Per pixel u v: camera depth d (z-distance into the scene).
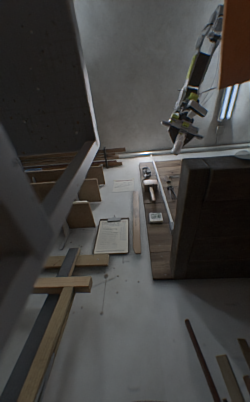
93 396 0.552
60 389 0.572
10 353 0.664
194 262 0.733
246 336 0.639
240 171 0.454
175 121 0.724
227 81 0.417
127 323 0.710
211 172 0.461
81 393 0.560
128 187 1.615
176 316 0.714
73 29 0.295
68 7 0.279
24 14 0.284
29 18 0.287
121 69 1.734
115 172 1.917
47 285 0.731
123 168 1.985
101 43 1.618
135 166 2.000
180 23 1.527
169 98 1.881
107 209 1.367
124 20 1.522
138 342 0.655
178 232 0.640
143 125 2.057
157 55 1.663
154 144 2.194
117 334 0.682
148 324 0.700
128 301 0.780
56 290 0.740
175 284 0.824
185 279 0.839
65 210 0.214
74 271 0.934
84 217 1.132
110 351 0.641
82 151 0.350
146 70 1.735
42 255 0.156
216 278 0.826
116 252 0.991
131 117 2.005
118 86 1.823
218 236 0.629
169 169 1.805
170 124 0.730
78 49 0.312
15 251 0.138
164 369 0.588
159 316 0.720
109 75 1.766
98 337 0.680
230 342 0.629
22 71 0.331
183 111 0.744
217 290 0.783
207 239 0.640
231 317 0.693
